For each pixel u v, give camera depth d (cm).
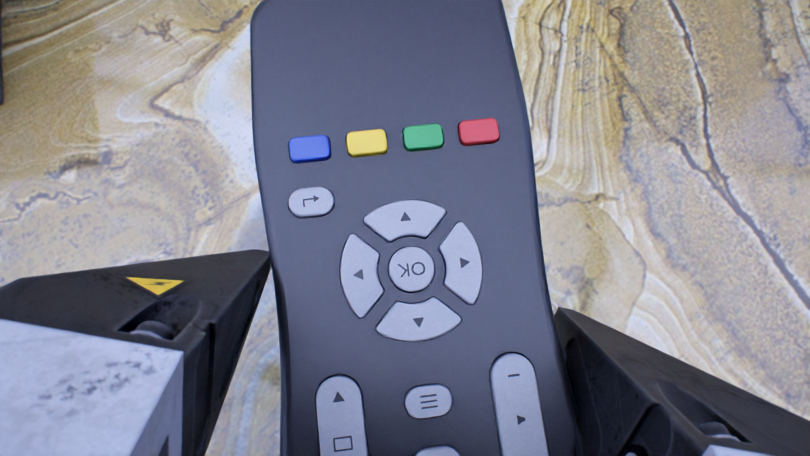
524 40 31.1
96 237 28.0
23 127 29.0
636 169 29.9
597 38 31.3
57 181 28.4
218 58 30.2
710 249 29.1
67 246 27.8
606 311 28.2
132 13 30.5
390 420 11.9
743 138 30.5
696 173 29.9
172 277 10.5
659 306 28.4
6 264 27.5
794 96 31.1
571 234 29.0
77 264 27.6
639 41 31.4
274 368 27.0
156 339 7.8
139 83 29.7
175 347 7.7
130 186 28.6
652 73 31.0
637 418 9.8
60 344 7.0
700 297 28.6
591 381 11.7
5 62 29.6
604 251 28.9
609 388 10.9
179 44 30.2
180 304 9.5
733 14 32.0
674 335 28.1
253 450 26.2
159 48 30.2
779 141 30.5
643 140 30.2
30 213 28.1
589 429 11.6
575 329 13.0
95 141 29.0
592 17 31.6
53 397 6.4
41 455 5.8
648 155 30.0
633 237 29.1
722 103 30.8
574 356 13.0
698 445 8.1
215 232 28.2
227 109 29.6
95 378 6.7
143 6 30.6
